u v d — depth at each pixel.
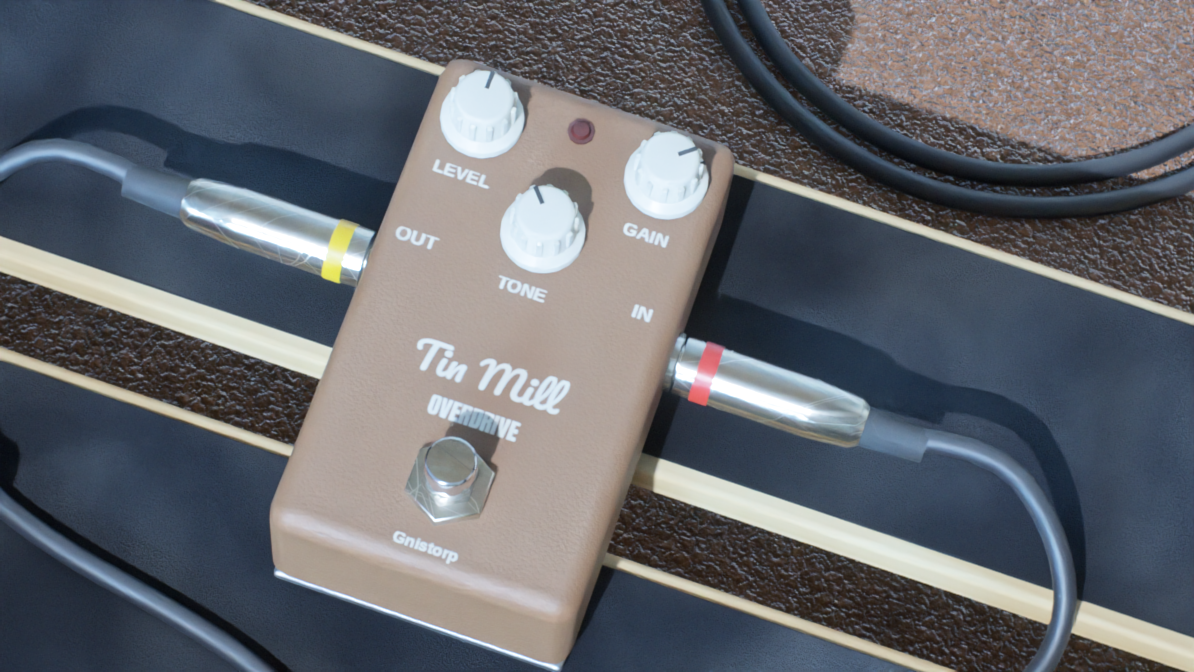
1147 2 0.911
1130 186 0.881
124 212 0.771
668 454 0.758
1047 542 0.735
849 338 0.771
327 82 0.787
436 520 0.699
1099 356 0.773
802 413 0.732
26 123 0.778
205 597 0.738
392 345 0.716
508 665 0.737
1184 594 0.753
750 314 0.772
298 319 0.764
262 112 0.783
